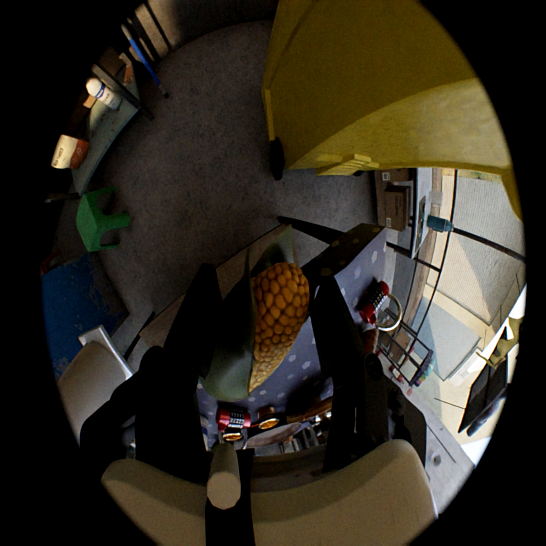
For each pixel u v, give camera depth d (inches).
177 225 25.55
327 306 2.46
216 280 2.48
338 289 2.44
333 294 2.39
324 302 2.61
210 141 22.60
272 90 18.25
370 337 8.93
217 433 9.15
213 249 30.87
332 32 4.02
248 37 14.46
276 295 2.22
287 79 12.50
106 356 2.60
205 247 29.95
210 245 30.29
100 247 12.15
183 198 24.34
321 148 13.15
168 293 29.05
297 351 7.77
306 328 7.32
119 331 23.43
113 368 2.81
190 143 20.90
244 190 29.26
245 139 25.26
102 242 15.37
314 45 6.08
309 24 4.91
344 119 7.62
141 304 25.94
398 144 10.25
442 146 5.83
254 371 2.32
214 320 2.38
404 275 82.50
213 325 2.31
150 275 25.47
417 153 10.77
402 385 65.98
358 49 3.52
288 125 17.11
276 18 6.38
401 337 62.01
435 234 97.65
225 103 20.48
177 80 13.45
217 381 2.50
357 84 5.12
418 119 4.52
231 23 10.87
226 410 7.14
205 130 21.23
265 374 2.53
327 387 12.34
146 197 19.93
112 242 17.39
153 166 18.58
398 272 74.22
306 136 13.64
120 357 3.40
